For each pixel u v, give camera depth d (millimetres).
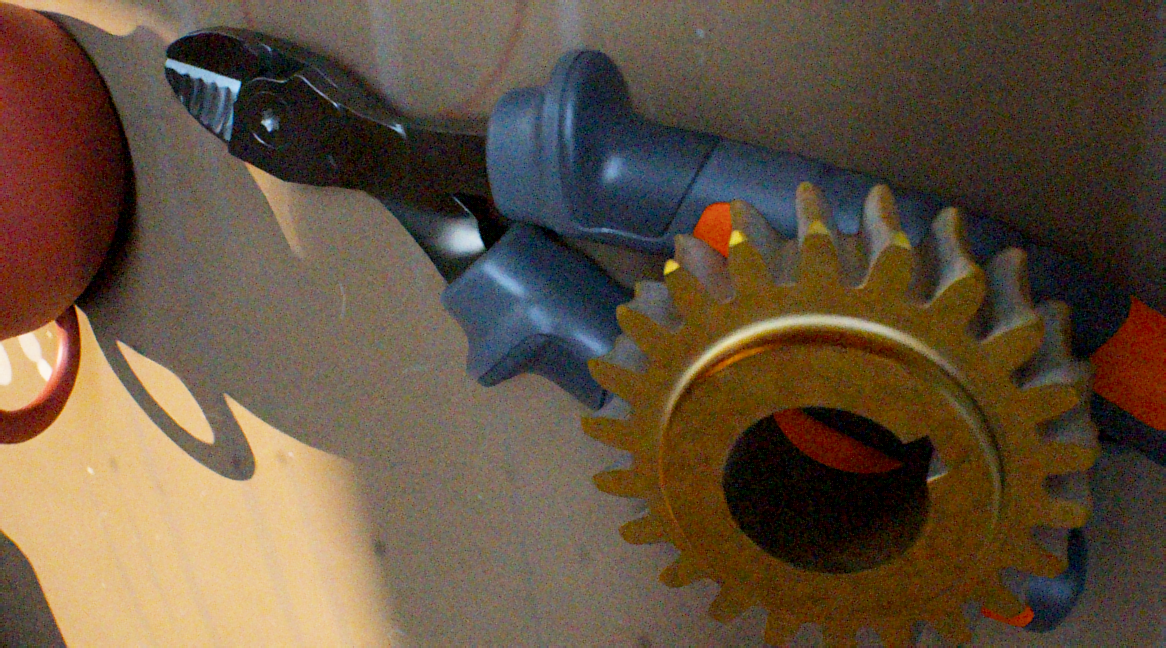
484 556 244
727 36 174
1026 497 145
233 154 197
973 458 139
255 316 237
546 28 184
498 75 191
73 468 293
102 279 251
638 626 237
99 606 325
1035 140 164
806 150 178
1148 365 155
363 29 196
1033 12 156
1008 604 153
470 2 187
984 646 209
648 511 170
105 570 312
